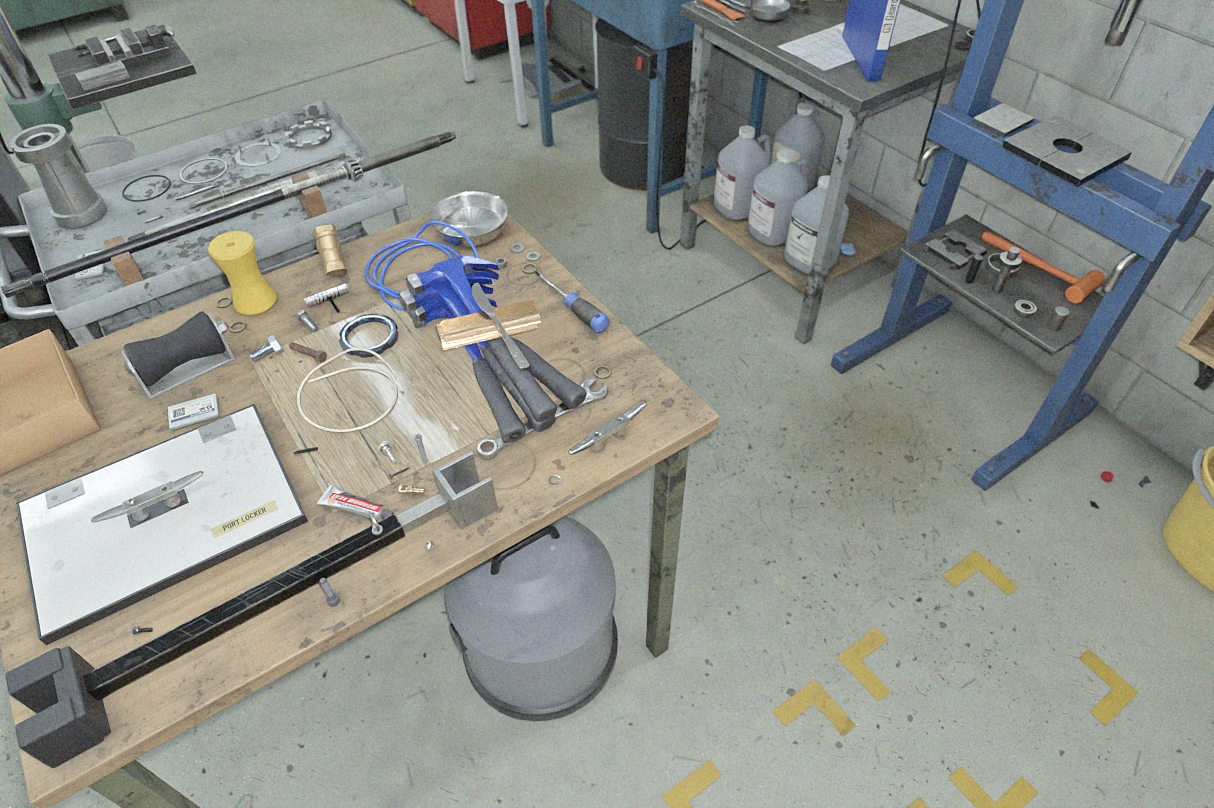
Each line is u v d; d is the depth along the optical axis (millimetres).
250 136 1830
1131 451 2262
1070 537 2076
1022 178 1864
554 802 1666
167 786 1119
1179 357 2101
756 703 1799
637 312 2680
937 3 2241
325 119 1879
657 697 1812
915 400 2402
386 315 1414
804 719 1774
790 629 1918
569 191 3160
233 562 1085
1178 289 2027
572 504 1158
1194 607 1937
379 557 1088
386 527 1062
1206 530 1907
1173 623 1910
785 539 2085
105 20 4345
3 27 1695
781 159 2415
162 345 1266
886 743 1736
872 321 2637
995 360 2510
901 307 2430
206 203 1655
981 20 1823
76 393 1204
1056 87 2065
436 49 4022
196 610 1037
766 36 2147
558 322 1397
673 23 2412
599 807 1658
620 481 1197
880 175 2688
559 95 3621
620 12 2510
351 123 3541
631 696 1814
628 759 1722
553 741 1749
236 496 1136
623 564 2042
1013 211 2329
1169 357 2124
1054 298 2042
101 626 1023
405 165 3304
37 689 911
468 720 1782
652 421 1244
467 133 3468
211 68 3927
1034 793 1660
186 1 4495
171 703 955
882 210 2748
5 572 1077
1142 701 1786
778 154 2420
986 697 1800
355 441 1223
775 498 2172
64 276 1416
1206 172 1578
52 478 1183
